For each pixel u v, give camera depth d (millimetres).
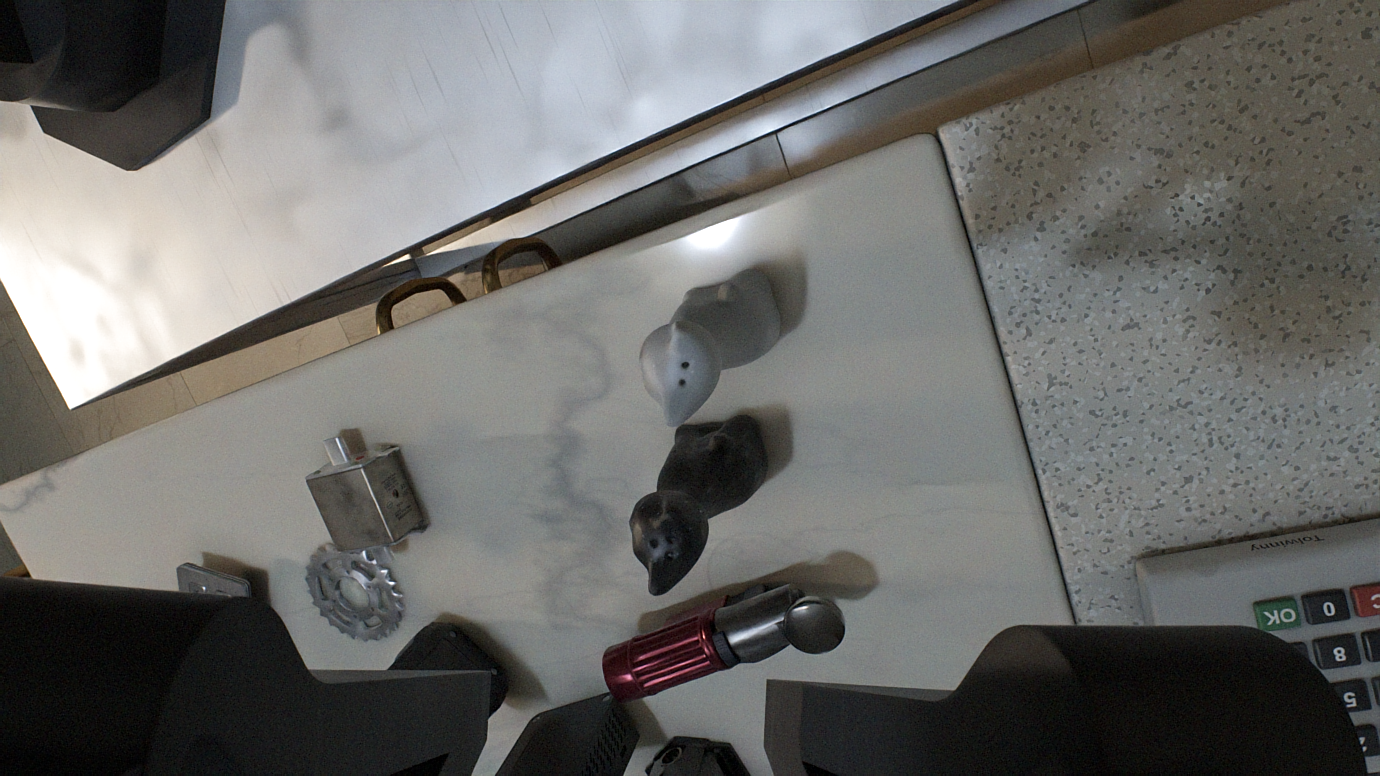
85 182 584
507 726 505
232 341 796
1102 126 322
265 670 56
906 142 345
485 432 440
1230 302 331
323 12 497
